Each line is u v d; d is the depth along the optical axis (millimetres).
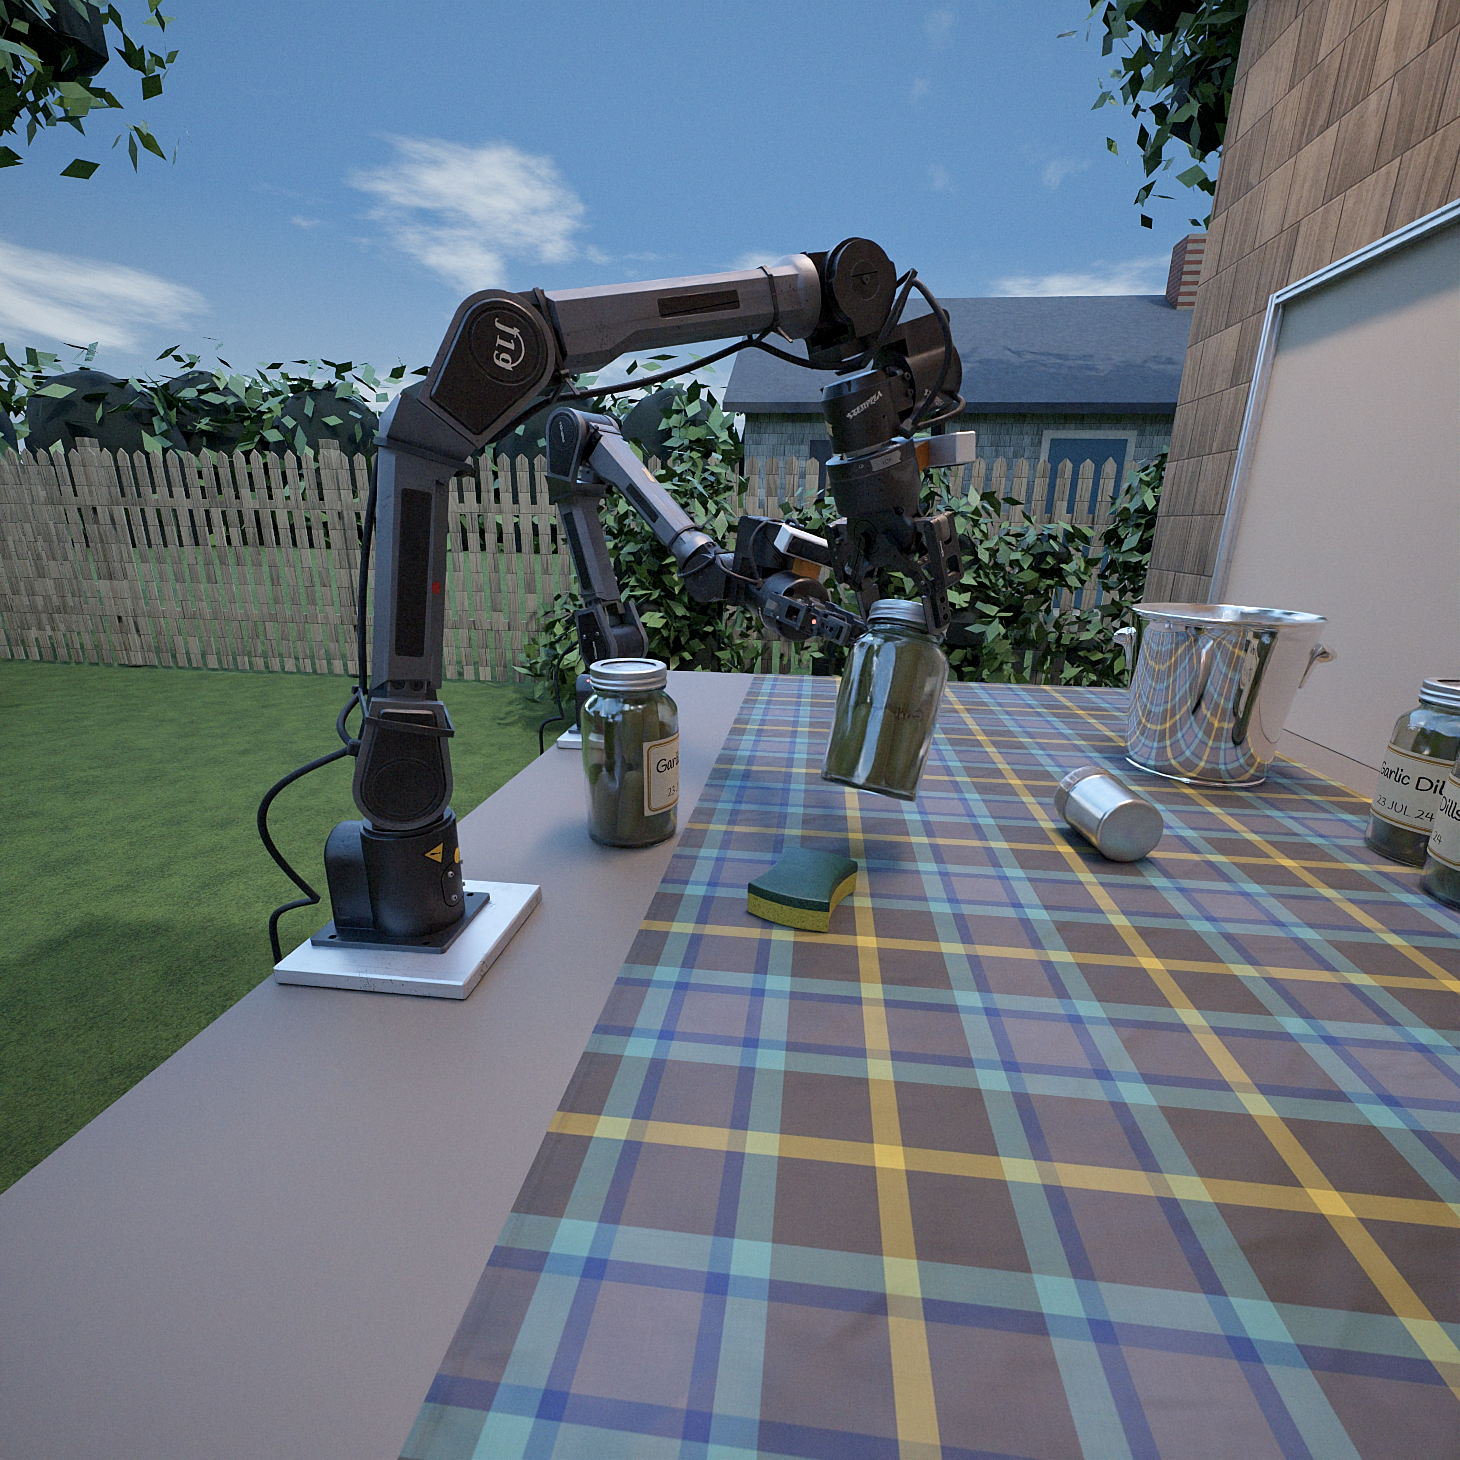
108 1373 268
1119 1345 283
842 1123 386
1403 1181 358
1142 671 938
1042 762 991
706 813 794
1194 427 1744
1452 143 1038
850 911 598
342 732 497
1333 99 1301
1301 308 1197
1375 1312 297
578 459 940
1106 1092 411
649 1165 358
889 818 790
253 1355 275
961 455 610
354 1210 333
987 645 3817
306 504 5084
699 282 491
